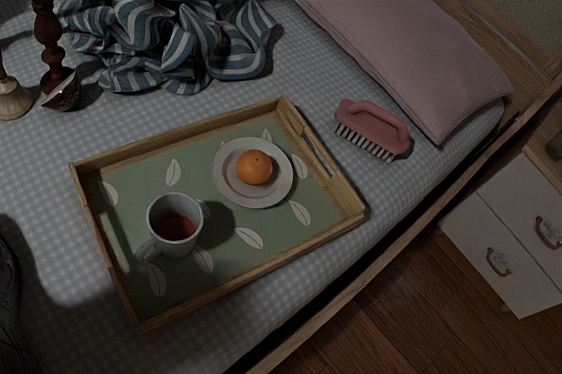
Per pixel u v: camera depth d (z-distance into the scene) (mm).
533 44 980
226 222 624
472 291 1311
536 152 917
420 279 1284
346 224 642
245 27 884
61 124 645
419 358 1135
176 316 518
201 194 638
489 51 1075
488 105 1014
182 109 731
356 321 1153
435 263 1333
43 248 530
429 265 1322
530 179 960
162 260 565
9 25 727
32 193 567
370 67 849
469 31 1093
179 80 757
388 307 1202
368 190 744
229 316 558
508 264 1135
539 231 958
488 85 899
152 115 707
